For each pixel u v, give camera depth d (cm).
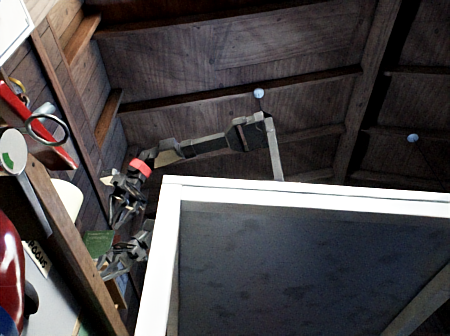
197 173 390.4
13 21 41.9
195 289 67.3
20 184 24.6
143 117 326.7
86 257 68.9
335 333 78.7
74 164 32.3
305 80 326.4
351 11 304.4
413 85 345.6
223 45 297.4
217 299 69.9
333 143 406.9
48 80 179.7
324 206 46.7
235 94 316.1
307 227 53.5
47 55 177.8
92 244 211.1
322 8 296.5
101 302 76.7
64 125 23.5
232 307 72.0
